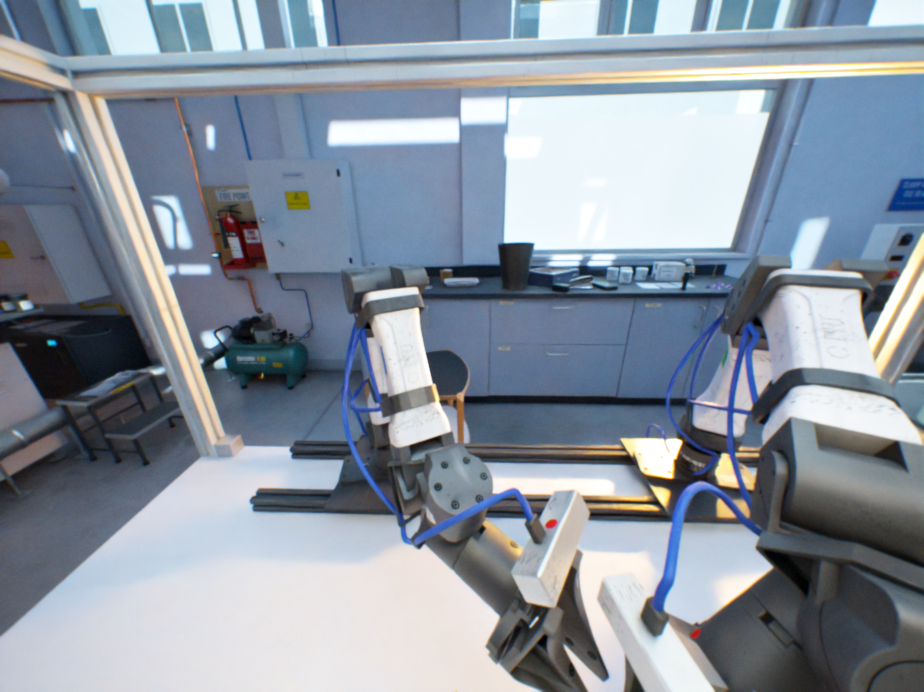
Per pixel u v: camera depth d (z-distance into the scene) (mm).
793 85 2145
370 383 536
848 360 244
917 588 154
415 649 403
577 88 2257
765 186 2351
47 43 2199
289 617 437
